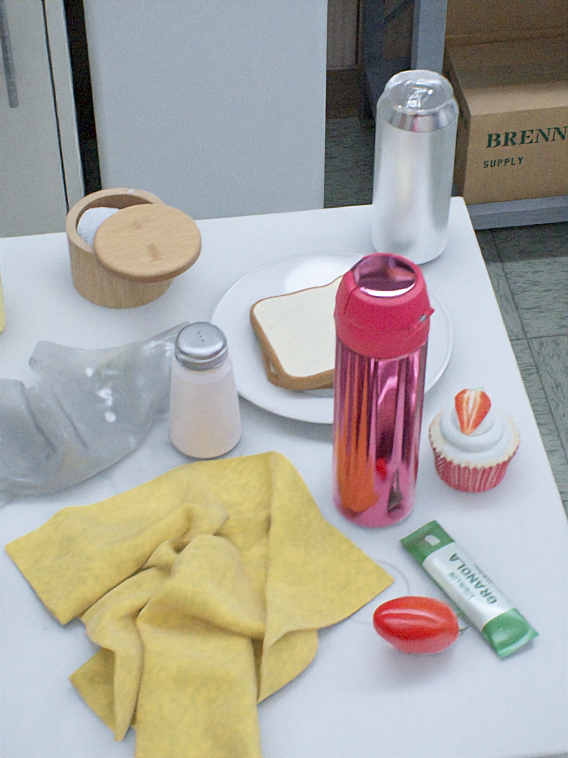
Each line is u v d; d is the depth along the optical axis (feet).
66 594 4.053
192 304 4.823
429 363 4.585
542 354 8.108
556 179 8.221
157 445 4.456
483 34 8.303
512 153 8.064
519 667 3.976
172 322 4.773
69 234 4.734
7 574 4.166
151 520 4.260
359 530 4.258
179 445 4.404
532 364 8.063
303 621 3.984
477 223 8.253
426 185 4.695
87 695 3.907
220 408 4.303
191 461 4.417
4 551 4.215
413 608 3.889
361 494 4.171
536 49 8.216
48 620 4.071
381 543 4.230
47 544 4.212
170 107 7.493
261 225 5.056
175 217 4.727
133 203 4.873
